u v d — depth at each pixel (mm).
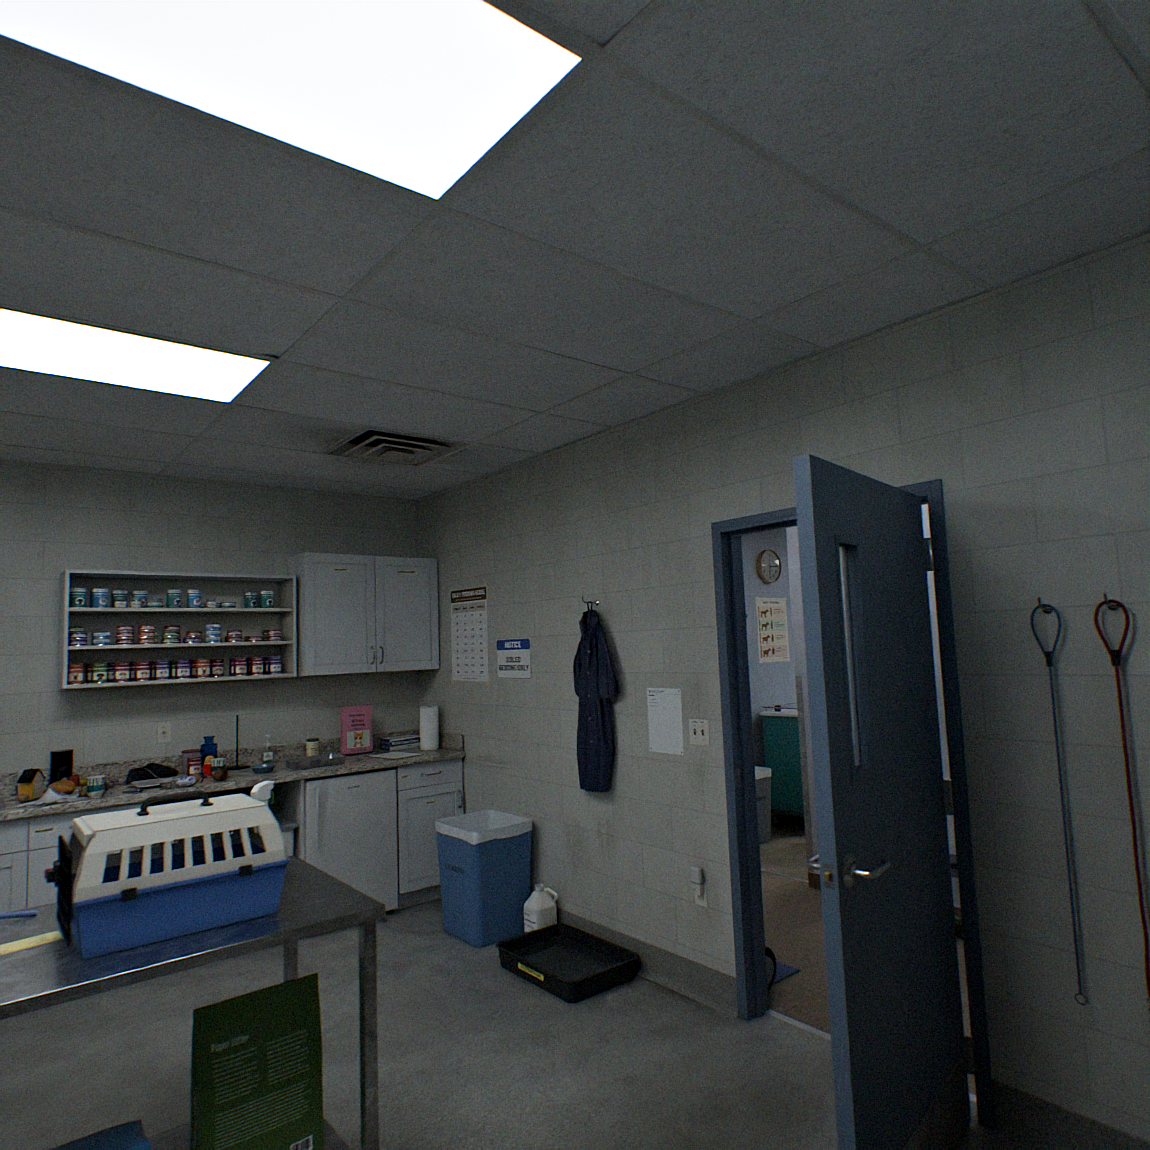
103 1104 2718
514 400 3411
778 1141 2382
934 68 1498
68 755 3994
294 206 1879
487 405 3467
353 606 4877
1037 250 2234
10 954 1767
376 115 1567
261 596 4661
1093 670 2229
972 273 2362
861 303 2548
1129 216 2067
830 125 1653
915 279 2389
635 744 3714
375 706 5242
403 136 1634
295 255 2109
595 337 2747
